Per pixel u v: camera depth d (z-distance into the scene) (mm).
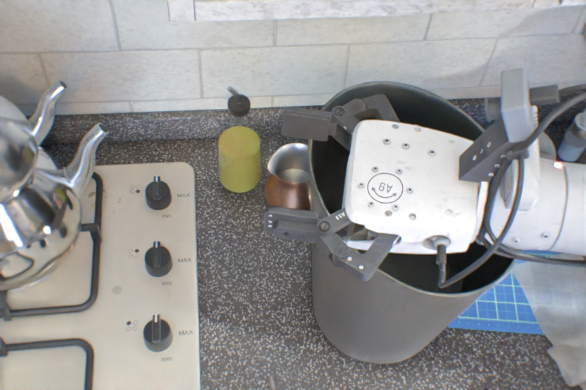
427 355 1040
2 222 926
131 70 1098
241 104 1029
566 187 613
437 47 1117
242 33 1058
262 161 1194
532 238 617
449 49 1123
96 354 1012
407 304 803
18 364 1001
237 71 1119
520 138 550
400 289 776
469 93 1209
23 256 959
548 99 541
